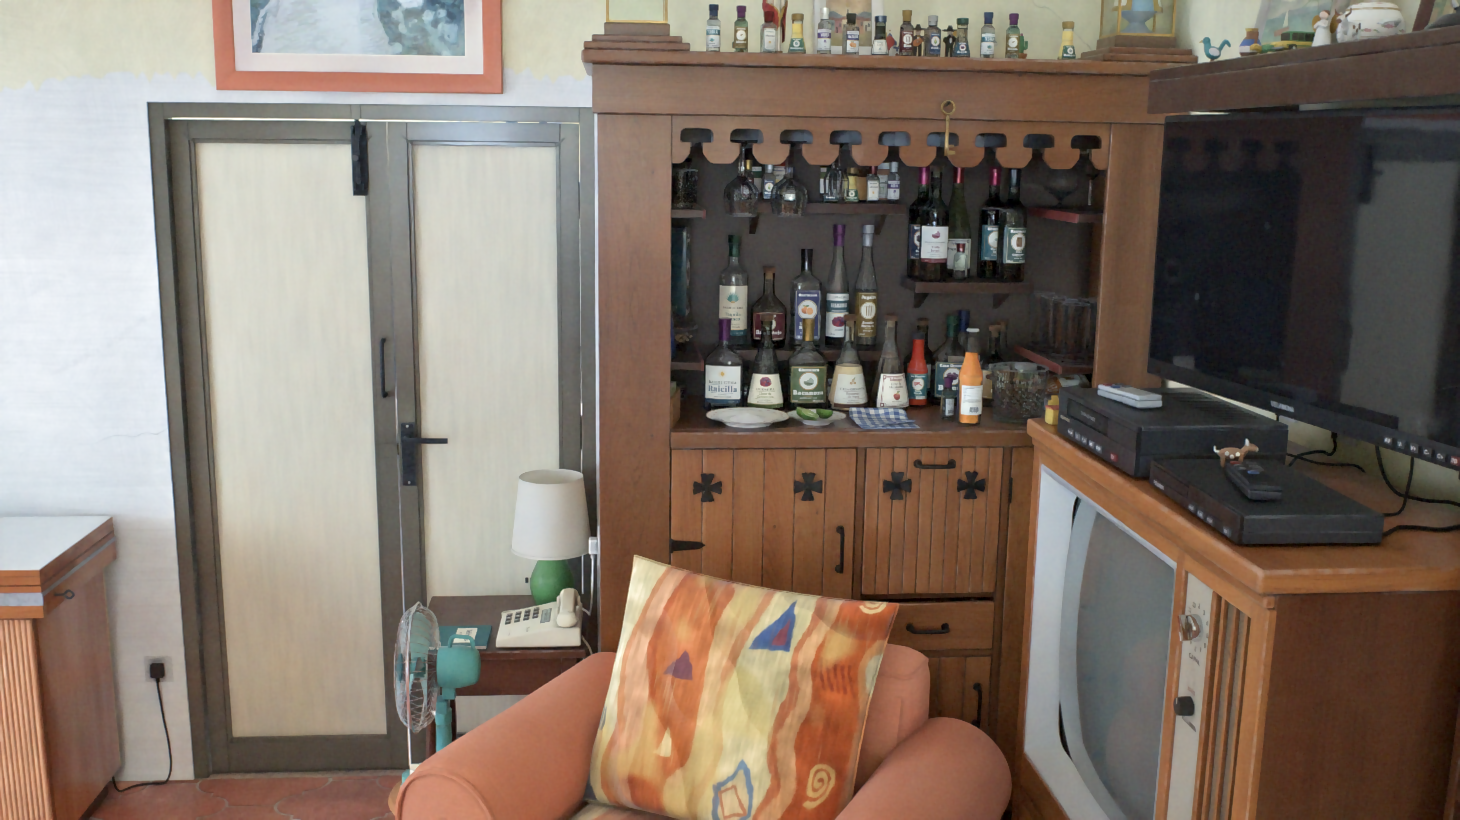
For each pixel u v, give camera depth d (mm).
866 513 3221
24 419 3504
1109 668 2371
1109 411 2288
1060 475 2541
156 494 3574
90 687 3450
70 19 3324
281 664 3745
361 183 3483
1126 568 2322
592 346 3610
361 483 3666
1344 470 2271
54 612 3231
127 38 3346
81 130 3378
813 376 3372
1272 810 1782
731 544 3206
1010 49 3073
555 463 3705
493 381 3645
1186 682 1991
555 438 3691
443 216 3548
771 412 3296
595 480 3683
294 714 3776
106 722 3557
